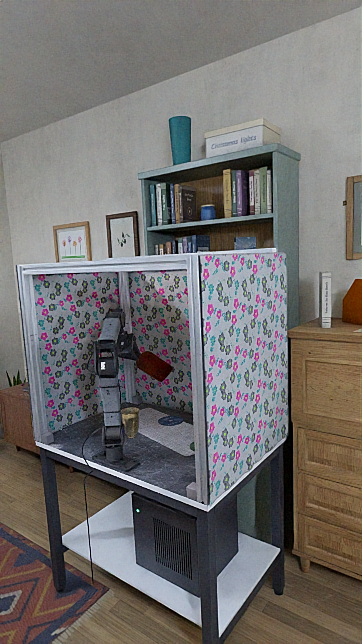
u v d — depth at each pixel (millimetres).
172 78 2412
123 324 1691
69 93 2559
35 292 1751
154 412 2044
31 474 2968
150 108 2535
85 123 2876
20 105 2710
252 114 2160
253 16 1837
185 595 1537
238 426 1370
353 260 1973
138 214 2715
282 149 1847
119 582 1921
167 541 1577
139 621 1707
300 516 1863
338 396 1663
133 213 2711
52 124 3076
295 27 1942
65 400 1907
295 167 2011
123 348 1702
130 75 2355
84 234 3030
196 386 1212
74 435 1816
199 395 1206
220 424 1275
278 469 1709
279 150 1825
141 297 2107
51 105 2735
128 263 1311
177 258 1181
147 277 2060
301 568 1953
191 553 1510
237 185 2006
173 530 1549
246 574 1625
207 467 1237
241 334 1352
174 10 1765
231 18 1844
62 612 1765
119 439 1543
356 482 1689
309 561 1909
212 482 1250
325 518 1793
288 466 2137
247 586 1565
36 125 3105
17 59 2114
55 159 3114
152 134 2555
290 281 2033
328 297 1743
